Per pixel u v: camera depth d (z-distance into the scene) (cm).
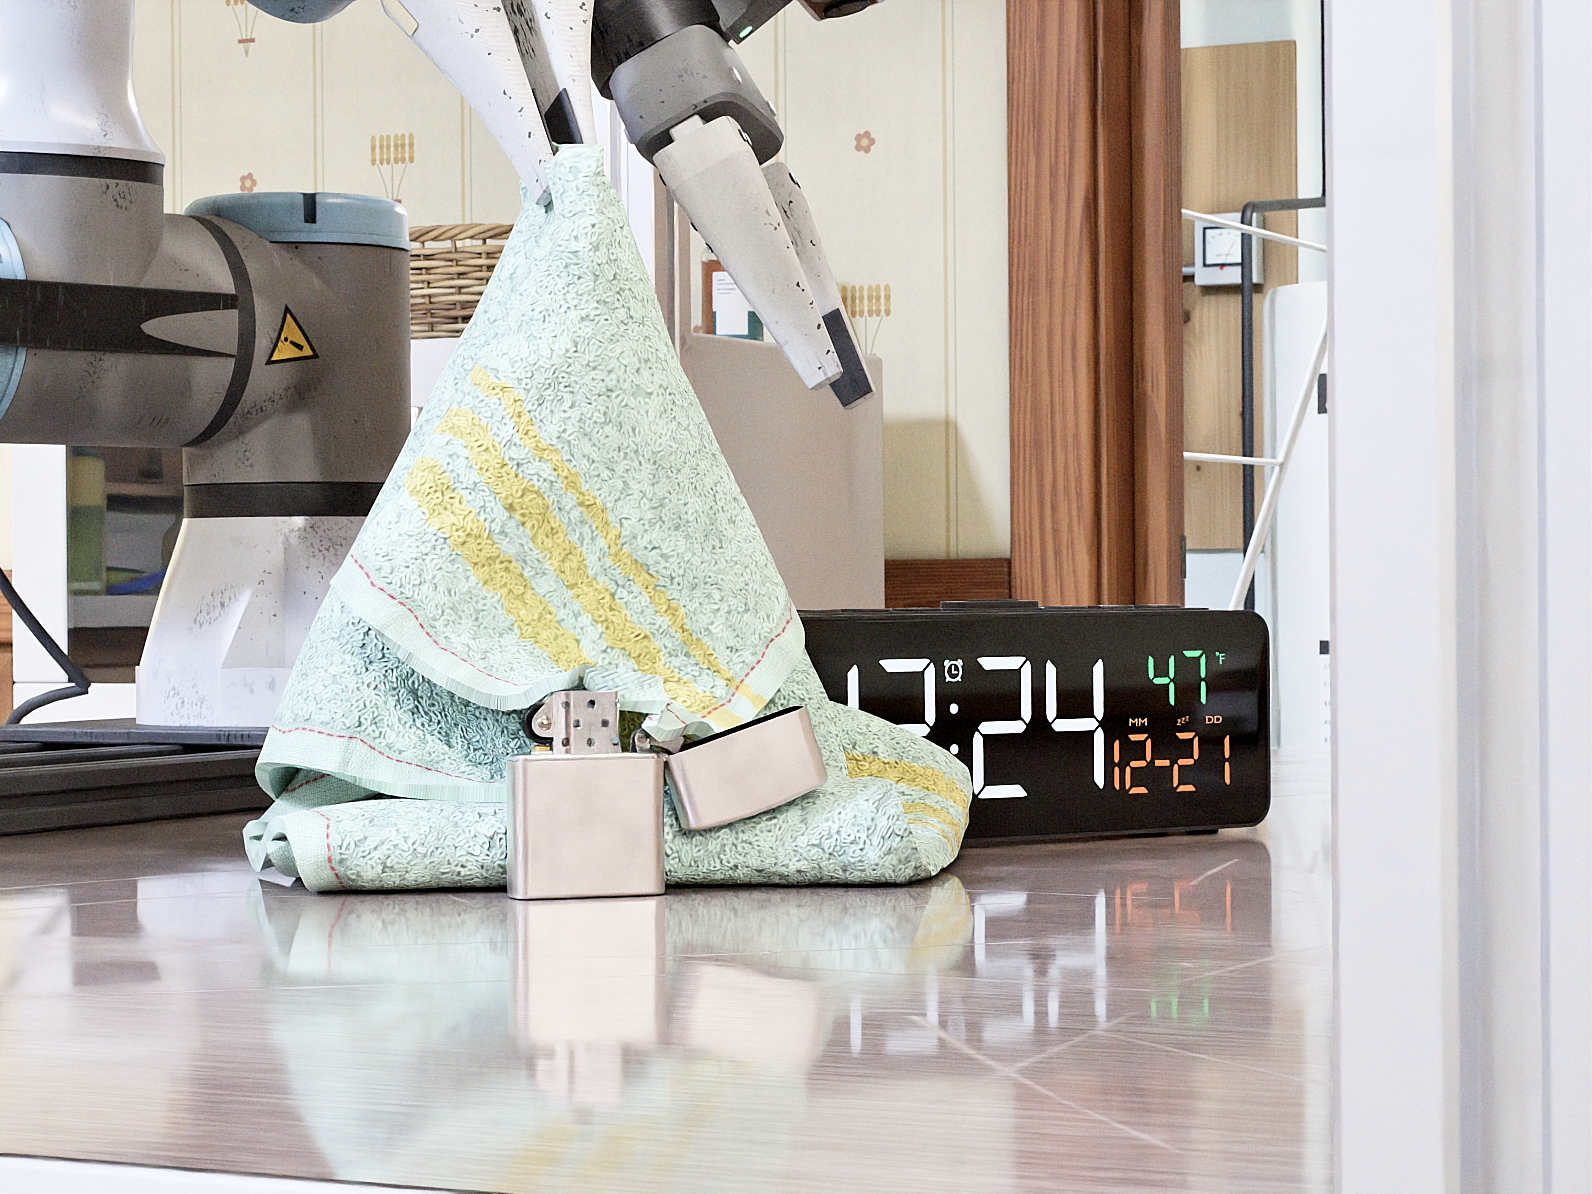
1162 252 257.7
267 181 284.4
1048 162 254.1
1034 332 254.7
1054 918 85.6
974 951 78.2
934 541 259.9
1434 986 41.9
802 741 93.8
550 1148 51.3
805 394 240.7
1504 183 42.4
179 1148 51.6
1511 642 42.4
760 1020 66.2
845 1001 69.0
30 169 131.8
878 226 261.6
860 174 262.2
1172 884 94.9
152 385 135.5
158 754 135.2
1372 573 42.2
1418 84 41.9
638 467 97.0
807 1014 67.0
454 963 76.6
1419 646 42.0
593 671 92.7
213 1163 50.3
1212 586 684.8
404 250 144.1
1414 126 41.9
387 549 94.5
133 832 118.6
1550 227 41.2
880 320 261.6
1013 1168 49.2
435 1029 65.2
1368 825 42.3
